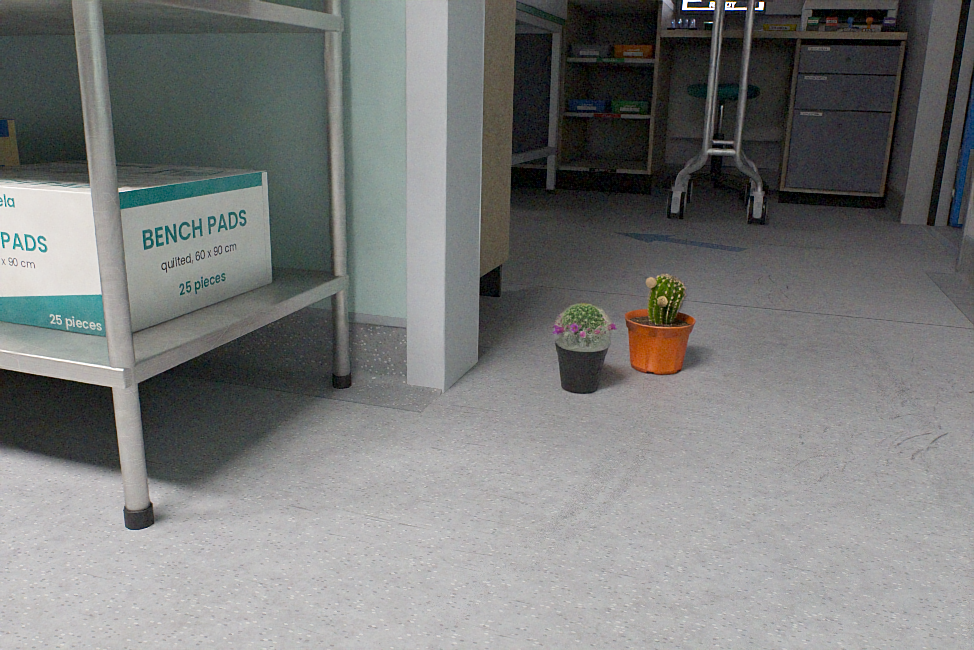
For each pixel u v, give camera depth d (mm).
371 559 800
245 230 1082
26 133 1386
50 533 829
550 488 954
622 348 1489
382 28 1138
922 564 810
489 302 1793
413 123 1152
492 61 1619
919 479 995
